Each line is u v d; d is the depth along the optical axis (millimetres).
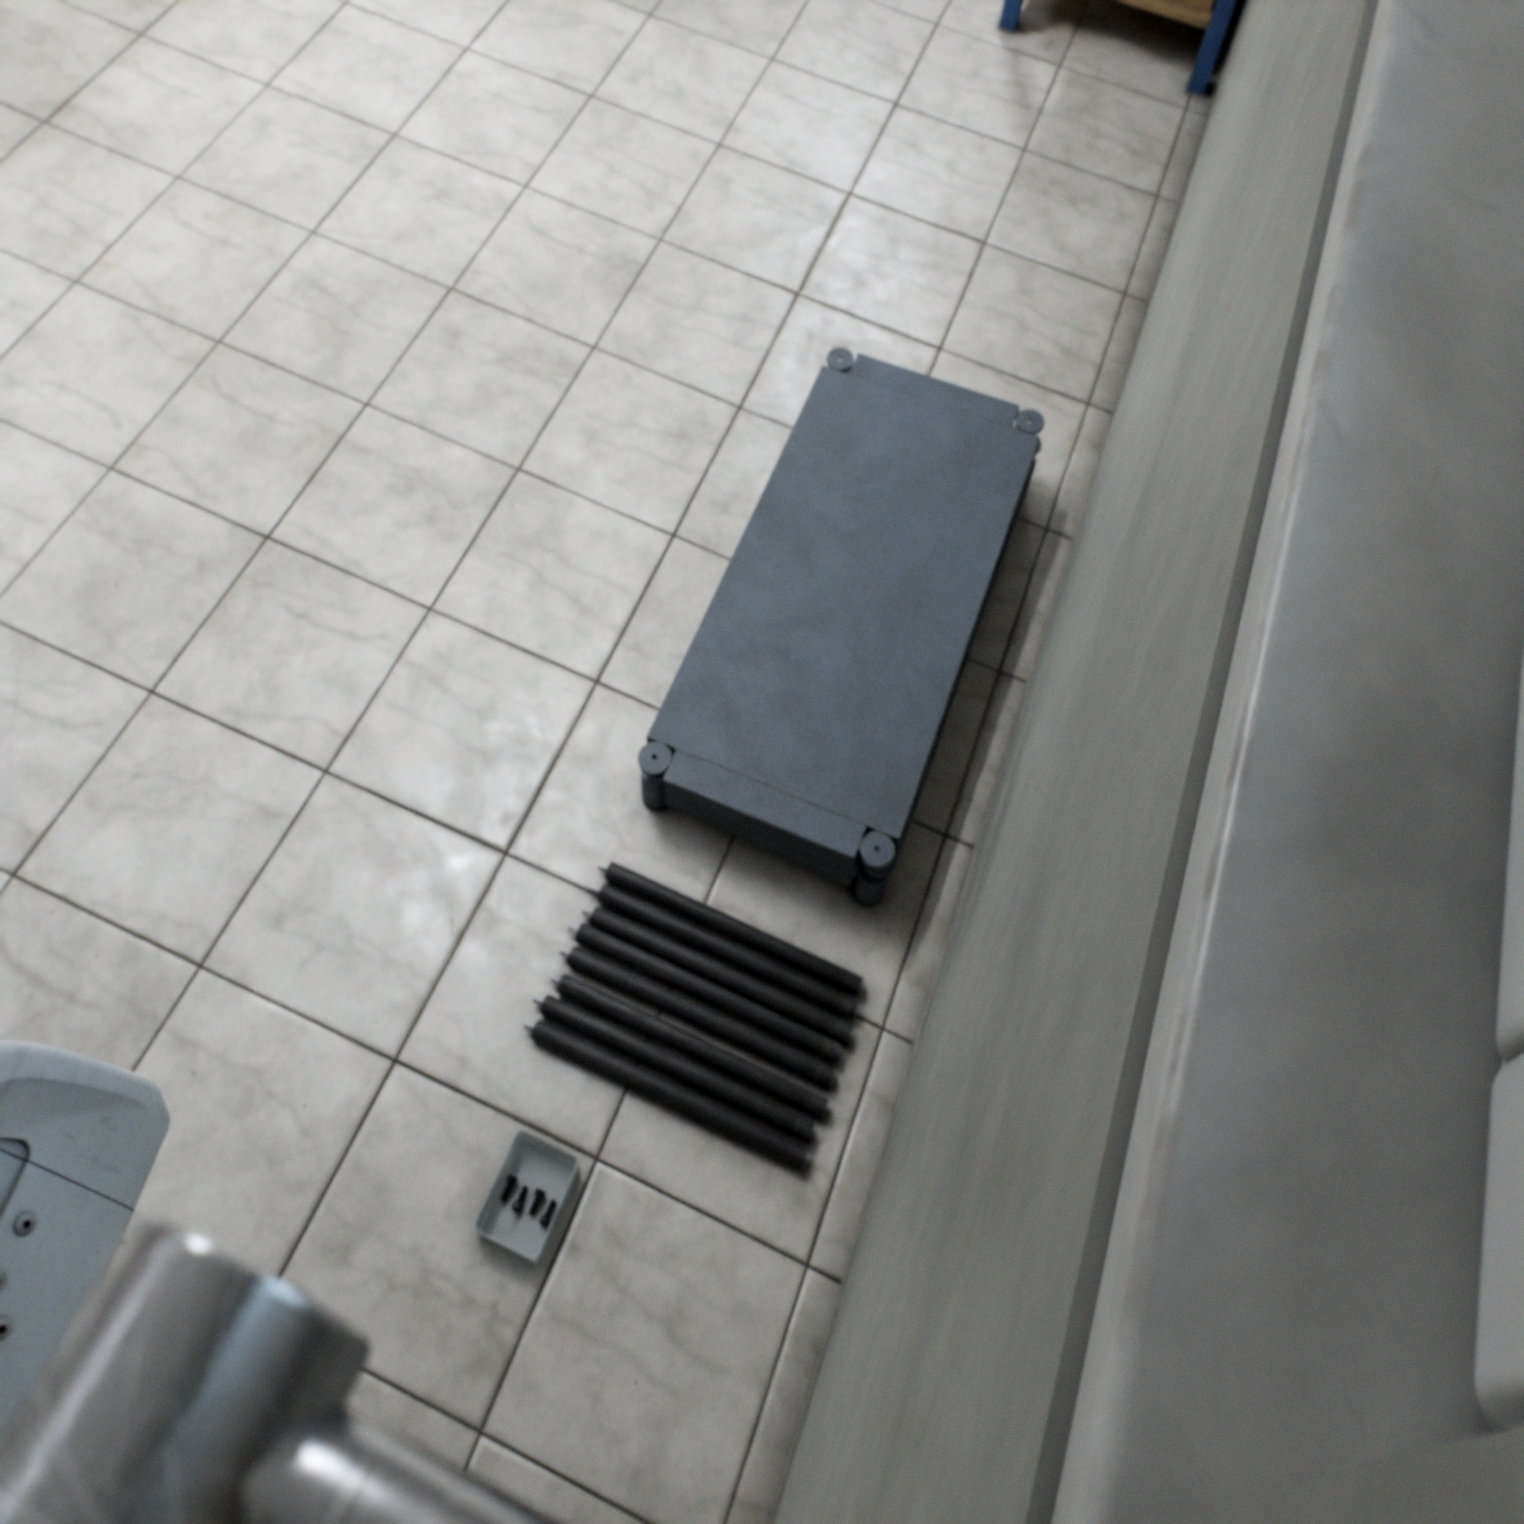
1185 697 414
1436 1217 278
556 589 2021
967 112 2710
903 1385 574
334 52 2632
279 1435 85
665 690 1944
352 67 2613
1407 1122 288
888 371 2136
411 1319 1493
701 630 1871
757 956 1718
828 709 1807
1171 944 330
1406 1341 265
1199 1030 294
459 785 1836
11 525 1994
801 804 1731
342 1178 1563
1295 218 556
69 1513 78
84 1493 78
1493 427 399
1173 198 2624
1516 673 353
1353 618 358
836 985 1719
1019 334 2394
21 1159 380
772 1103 1625
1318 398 401
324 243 2358
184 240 2331
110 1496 79
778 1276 1546
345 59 2624
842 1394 949
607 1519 1412
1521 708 291
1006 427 2078
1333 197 500
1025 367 2352
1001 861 1117
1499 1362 216
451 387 2212
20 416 2101
